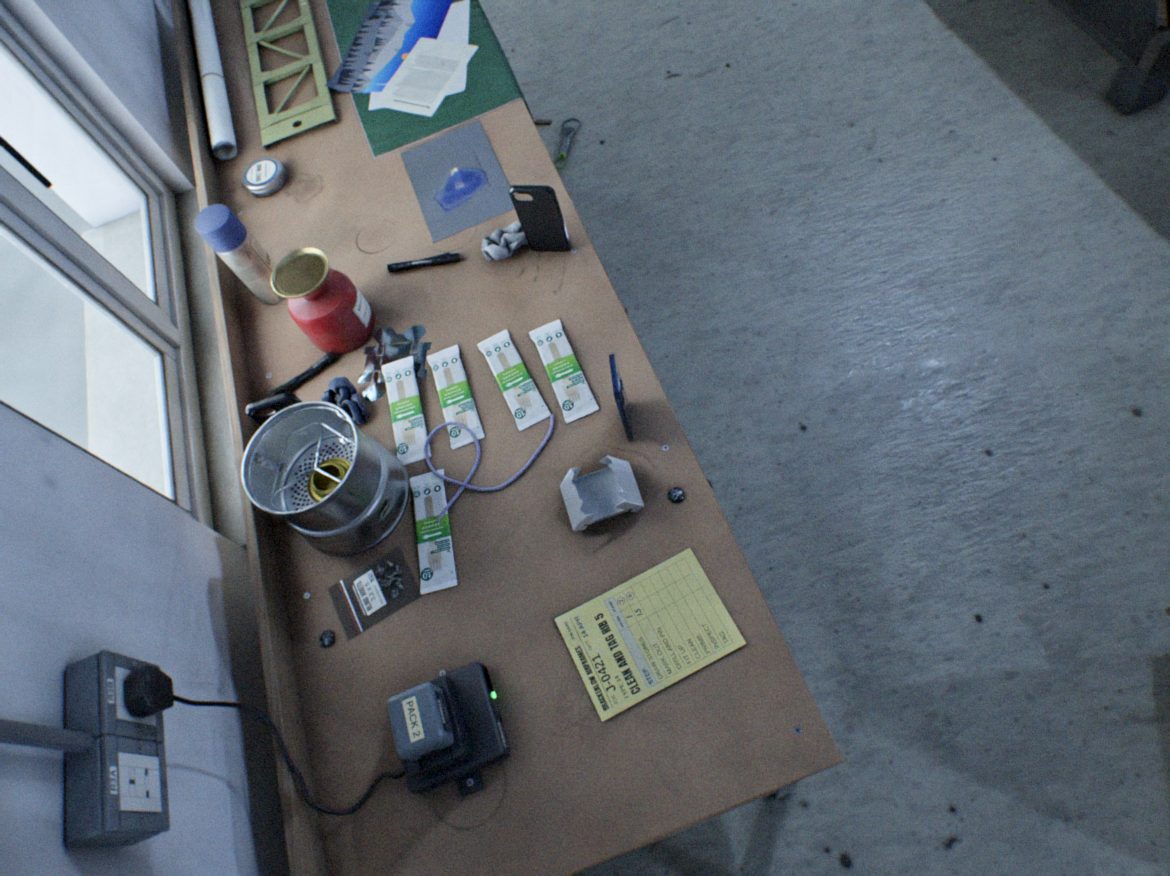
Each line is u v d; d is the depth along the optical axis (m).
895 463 2.007
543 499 1.168
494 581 1.124
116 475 1.062
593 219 2.573
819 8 2.824
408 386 1.289
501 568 1.131
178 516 1.169
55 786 0.770
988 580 1.838
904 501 1.958
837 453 2.048
